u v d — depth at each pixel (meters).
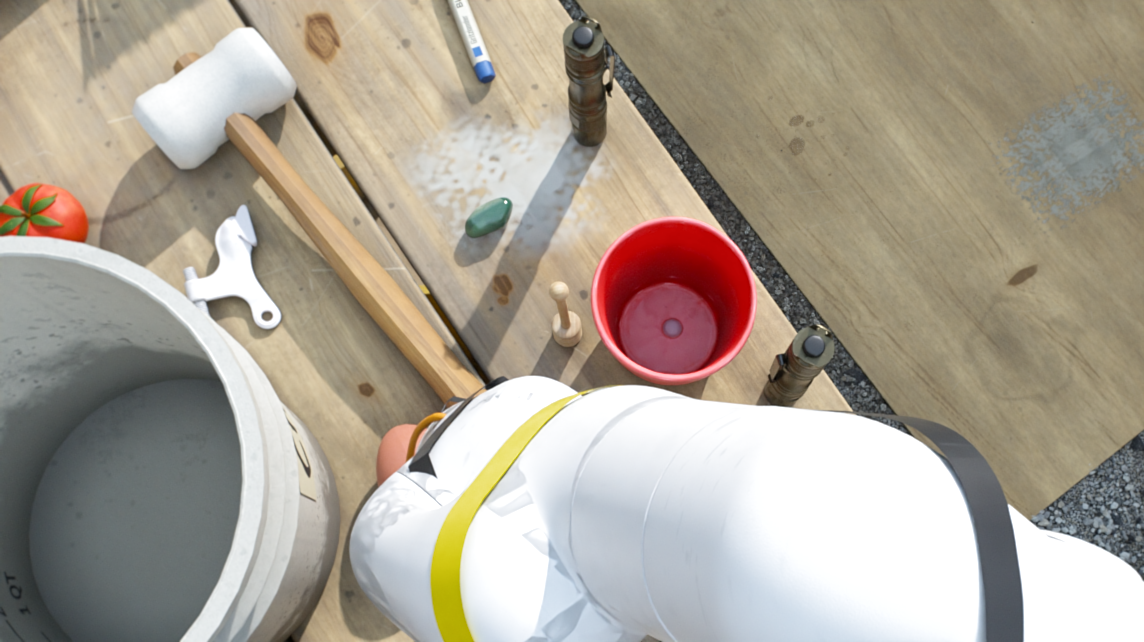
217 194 0.797
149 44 0.812
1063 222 1.713
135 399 0.761
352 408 0.779
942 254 1.685
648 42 1.703
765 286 1.654
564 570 0.362
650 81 1.692
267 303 0.782
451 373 0.754
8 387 0.665
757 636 0.276
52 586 0.734
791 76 1.714
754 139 1.690
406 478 0.460
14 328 0.619
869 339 1.651
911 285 1.672
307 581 0.693
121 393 0.758
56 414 0.724
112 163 0.794
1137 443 1.662
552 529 0.363
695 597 0.289
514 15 0.842
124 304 0.606
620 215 0.821
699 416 0.333
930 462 0.289
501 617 0.357
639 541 0.314
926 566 0.274
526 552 0.361
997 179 1.715
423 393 0.785
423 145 0.817
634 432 0.347
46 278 0.571
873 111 1.716
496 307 0.801
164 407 0.761
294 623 0.723
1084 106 1.750
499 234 0.811
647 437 0.338
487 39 0.836
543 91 0.833
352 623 0.754
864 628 0.271
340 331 0.788
